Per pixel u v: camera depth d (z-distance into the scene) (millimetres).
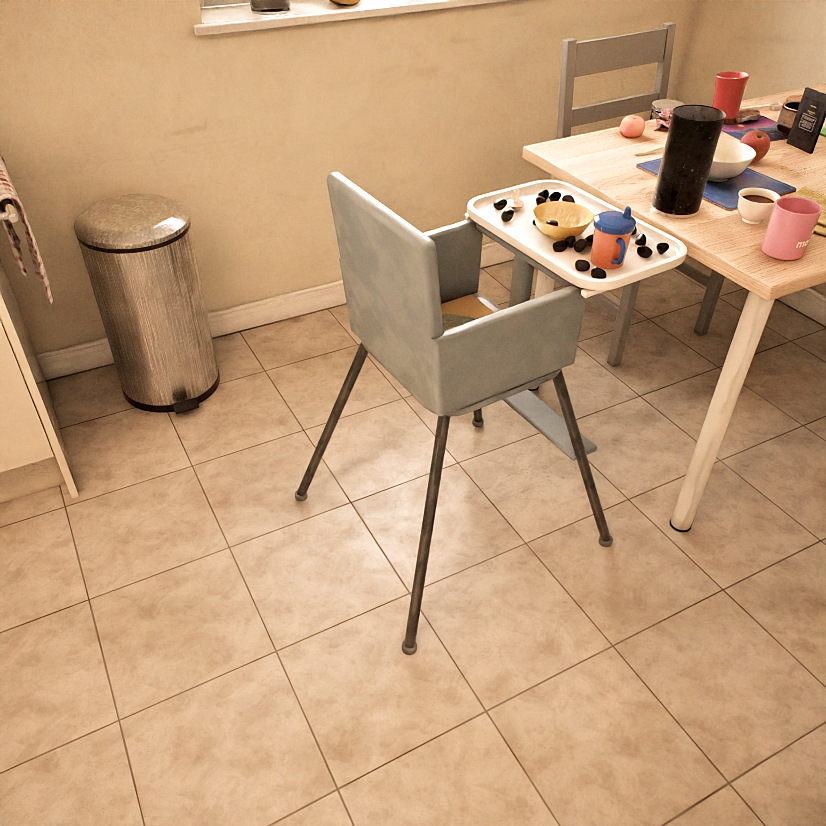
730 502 2018
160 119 2124
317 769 1461
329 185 1402
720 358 2528
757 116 2066
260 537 1905
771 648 1679
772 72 2595
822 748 1510
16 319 1880
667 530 1939
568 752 1492
